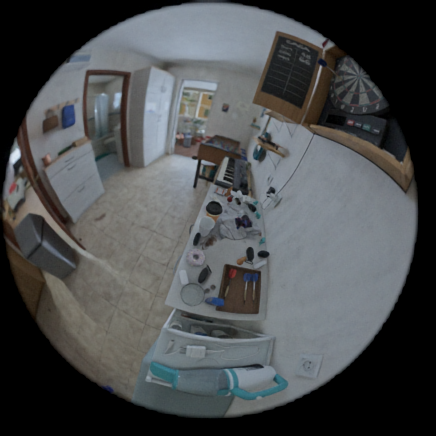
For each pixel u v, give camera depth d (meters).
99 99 1.232
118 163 2.186
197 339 0.191
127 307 0.668
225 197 0.797
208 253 0.493
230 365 0.131
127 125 1.545
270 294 0.385
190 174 2.413
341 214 0.198
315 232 0.293
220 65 1.121
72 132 0.556
